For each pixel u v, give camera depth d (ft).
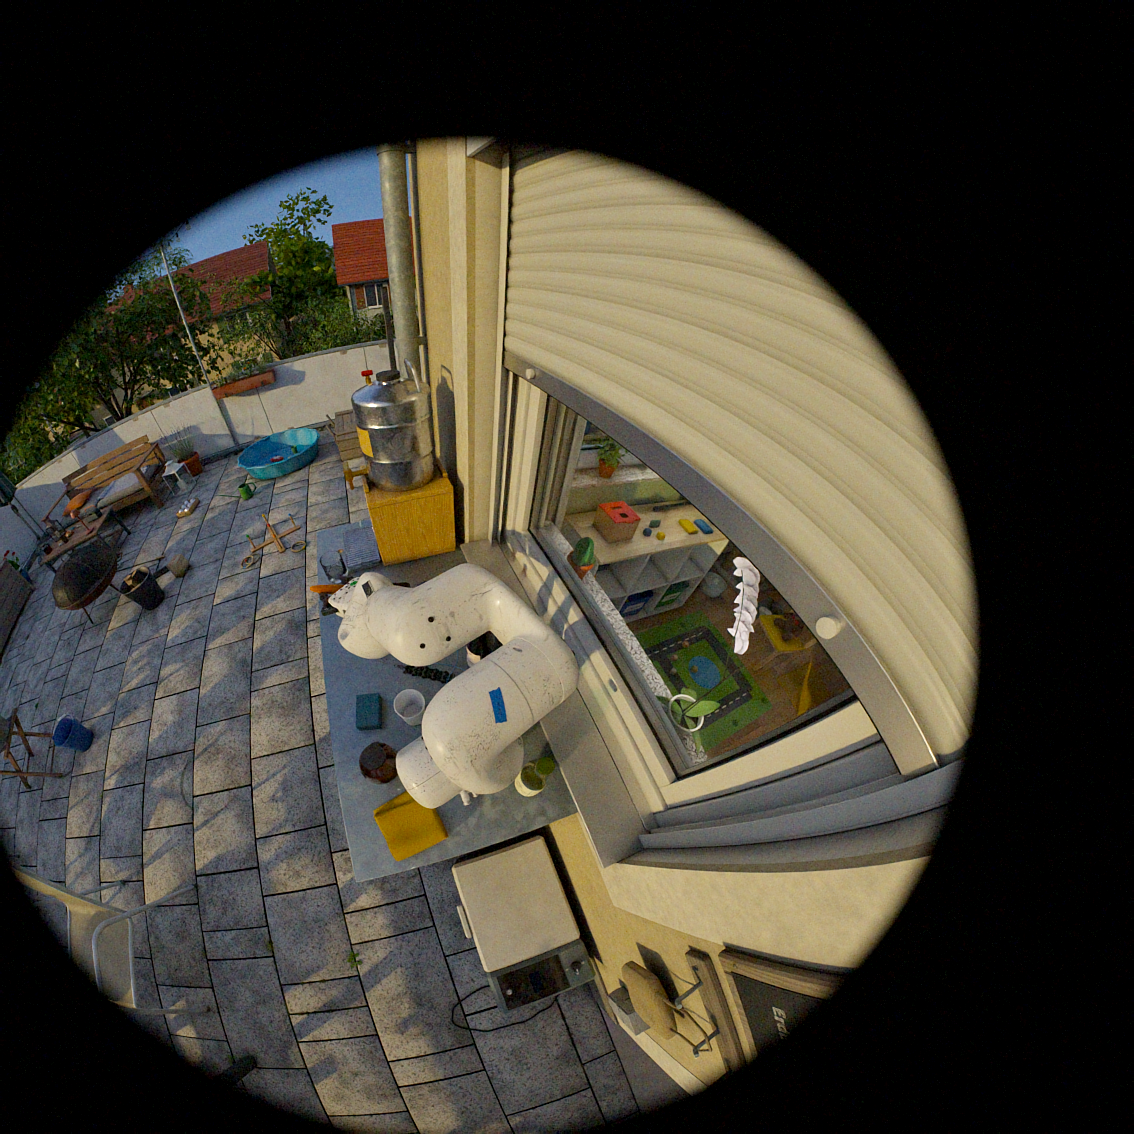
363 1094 2.463
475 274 1.720
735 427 0.883
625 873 1.983
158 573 8.138
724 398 0.872
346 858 4.546
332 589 2.580
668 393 1.083
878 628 0.612
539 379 1.902
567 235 1.091
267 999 3.214
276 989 3.328
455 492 3.927
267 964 3.535
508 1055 2.922
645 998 1.444
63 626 7.174
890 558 0.540
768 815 1.162
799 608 0.860
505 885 3.311
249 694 6.081
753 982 0.773
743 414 0.836
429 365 3.351
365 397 2.542
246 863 4.382
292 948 3.724
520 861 3.455
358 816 2.468
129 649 6.686
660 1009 1.350
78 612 7.477
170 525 9.594
